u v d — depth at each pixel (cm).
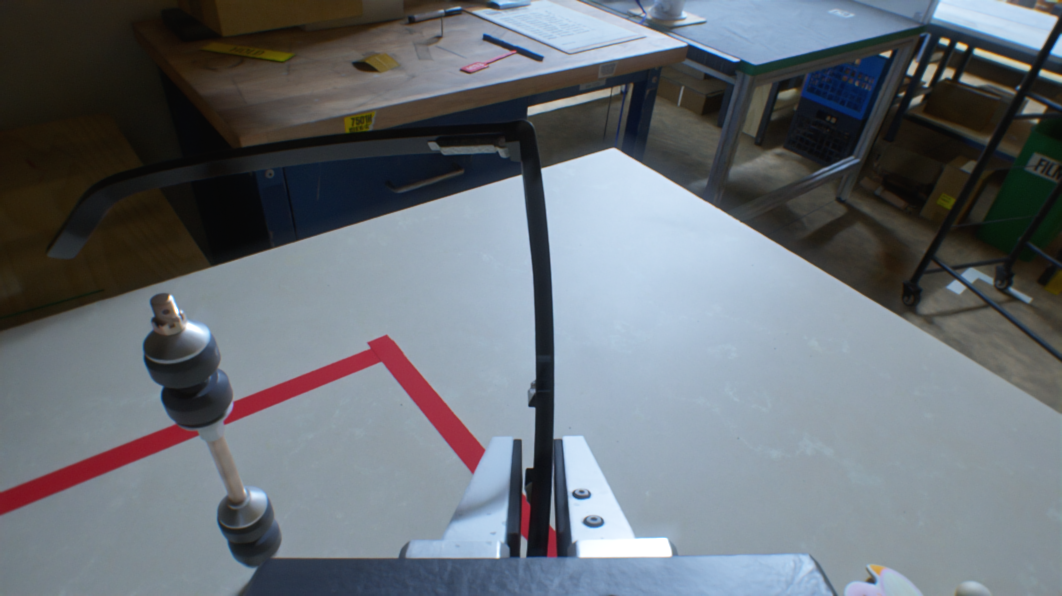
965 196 199.3
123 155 102.8
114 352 59.2
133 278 79.3
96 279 78.5
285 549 45.9
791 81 363.7
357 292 69.2
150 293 66.0
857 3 248.9
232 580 43.8
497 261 75.9
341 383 58.8
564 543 11.0
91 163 100.0
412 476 51.8
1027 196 248.3
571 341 66.1
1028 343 216.3
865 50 214.4
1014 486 56.3
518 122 14.2
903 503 53.9
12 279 77.1
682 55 127.6
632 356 65.2
